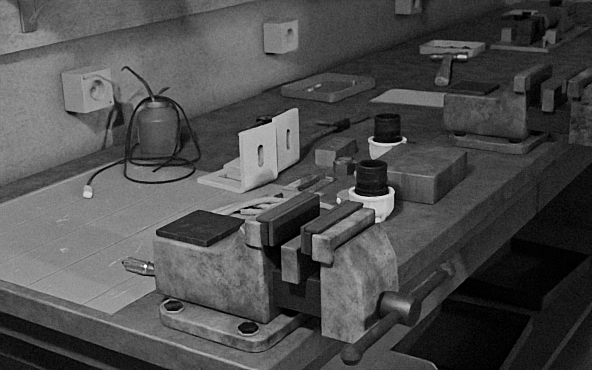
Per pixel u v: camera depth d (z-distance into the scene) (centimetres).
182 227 104.6
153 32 181.7
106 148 175.6
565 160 190.0
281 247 93.4
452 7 304.4
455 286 146.8
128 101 178.8
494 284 255.5
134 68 178.7
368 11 255.6
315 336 100.3
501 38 266.3
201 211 109.5
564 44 263.6
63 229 133.1
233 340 96.5
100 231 131.8
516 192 157.3
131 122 168.7
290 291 97.0
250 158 144.1
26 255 124.0
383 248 94.3
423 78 225.6
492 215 148.6
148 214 137.9
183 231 103.3
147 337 100.7
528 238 299.0
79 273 117.5
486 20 313.7
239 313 99.7
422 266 122.9
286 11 220.7
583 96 154.3
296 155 158.5
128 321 104.0
